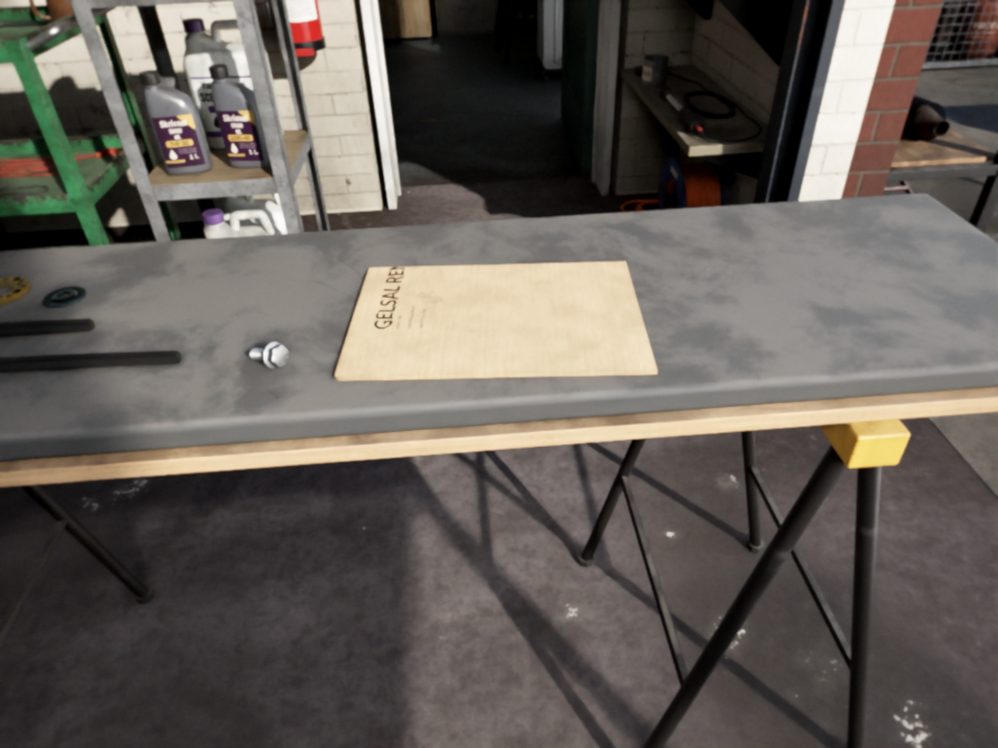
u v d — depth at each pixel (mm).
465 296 752
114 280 817
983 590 1301
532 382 635
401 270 803
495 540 1434
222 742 1125
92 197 1714
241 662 1236
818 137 1698
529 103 3858
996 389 651
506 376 641
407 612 1306
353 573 1381
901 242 826
